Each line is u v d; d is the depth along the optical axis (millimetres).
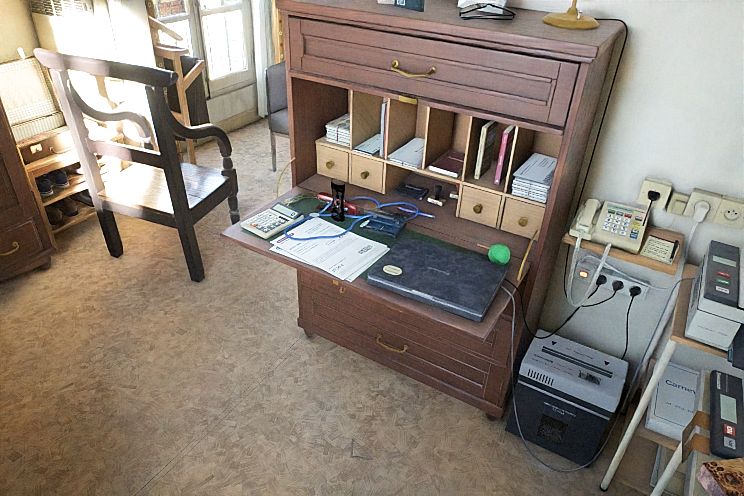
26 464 1838
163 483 1800
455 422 2053
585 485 1847
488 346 1875
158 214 2549
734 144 1535
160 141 2271
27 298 2571
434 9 1565
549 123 1405
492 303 1456
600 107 1677
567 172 1529
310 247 1644
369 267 1575
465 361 1967
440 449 1950
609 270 1905
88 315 2486
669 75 1540
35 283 2669
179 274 2773
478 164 1757
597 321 2039
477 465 1900
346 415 2063
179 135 2347
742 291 1348
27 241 2608
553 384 1797
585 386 1737
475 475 1867
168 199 2590
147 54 2768
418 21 1436
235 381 2186
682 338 1423
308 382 2195
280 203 1821
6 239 2515
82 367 2218
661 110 1593
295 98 1827
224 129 4350
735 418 1117
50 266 2791
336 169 2020
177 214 2488
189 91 3218
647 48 1537
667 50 1513
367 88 1619
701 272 1520
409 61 1534
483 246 1686
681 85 1536
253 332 2431
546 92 1378
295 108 1845
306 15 1620
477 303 1396
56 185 2891
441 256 1572
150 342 2354
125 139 3070
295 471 1856
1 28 2745
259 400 2109
